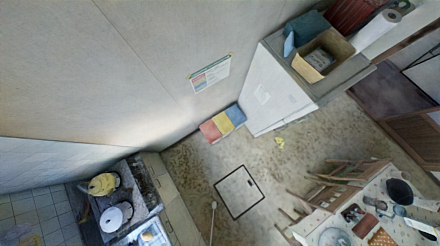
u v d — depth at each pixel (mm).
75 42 401
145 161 1505
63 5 329
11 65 367
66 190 1111
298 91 803
